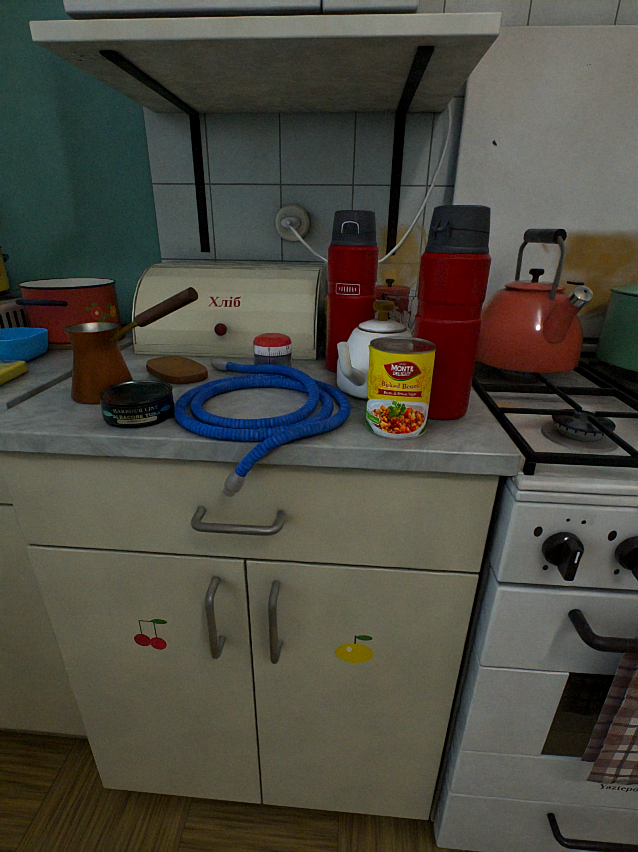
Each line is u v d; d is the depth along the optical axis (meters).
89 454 0.515
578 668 0.571
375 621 0.603
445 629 0.599
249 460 0.478
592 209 0.844
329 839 0.841
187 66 0.621
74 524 0.574
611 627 0.540
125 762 0.785
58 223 0.982
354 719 0.689
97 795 0.901
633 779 0.570
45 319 0.827
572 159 0.816
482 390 0.681
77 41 0.541
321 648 0.631
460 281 0.486
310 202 0.924
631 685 0.502
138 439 0.502
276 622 0.568
